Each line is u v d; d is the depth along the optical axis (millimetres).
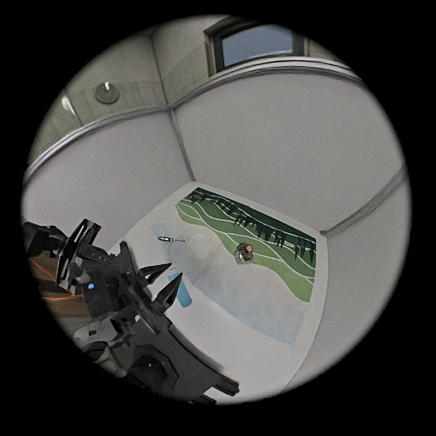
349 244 142
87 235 72
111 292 151
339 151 113
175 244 405
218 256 349
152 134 373
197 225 476
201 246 391
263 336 115
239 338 125
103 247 330
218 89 192
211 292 253
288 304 171
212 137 407
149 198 568
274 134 237
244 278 277
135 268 309
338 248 192
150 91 500
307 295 167
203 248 383
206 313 199
